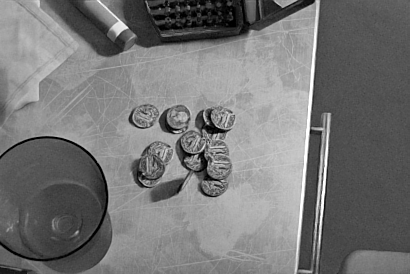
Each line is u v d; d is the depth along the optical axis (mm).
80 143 910
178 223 886
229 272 872
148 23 947
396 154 1840
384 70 1893
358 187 1821
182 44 940
